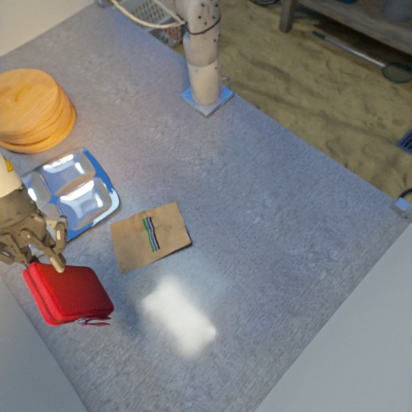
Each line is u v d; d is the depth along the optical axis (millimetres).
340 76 2064
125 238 802
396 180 1716
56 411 578
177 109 985
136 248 785
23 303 759
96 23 1193
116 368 683
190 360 678
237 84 2105
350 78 2048
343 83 2036
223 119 954
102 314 563
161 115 980
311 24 2291
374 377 311
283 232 784
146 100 1011
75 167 918
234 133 929
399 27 1817
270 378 652
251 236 785
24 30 1145
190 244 789
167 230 793
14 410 509
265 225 795
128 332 712
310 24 2292
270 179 852
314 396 407
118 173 899
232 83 2113
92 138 961
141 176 889
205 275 752
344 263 740
